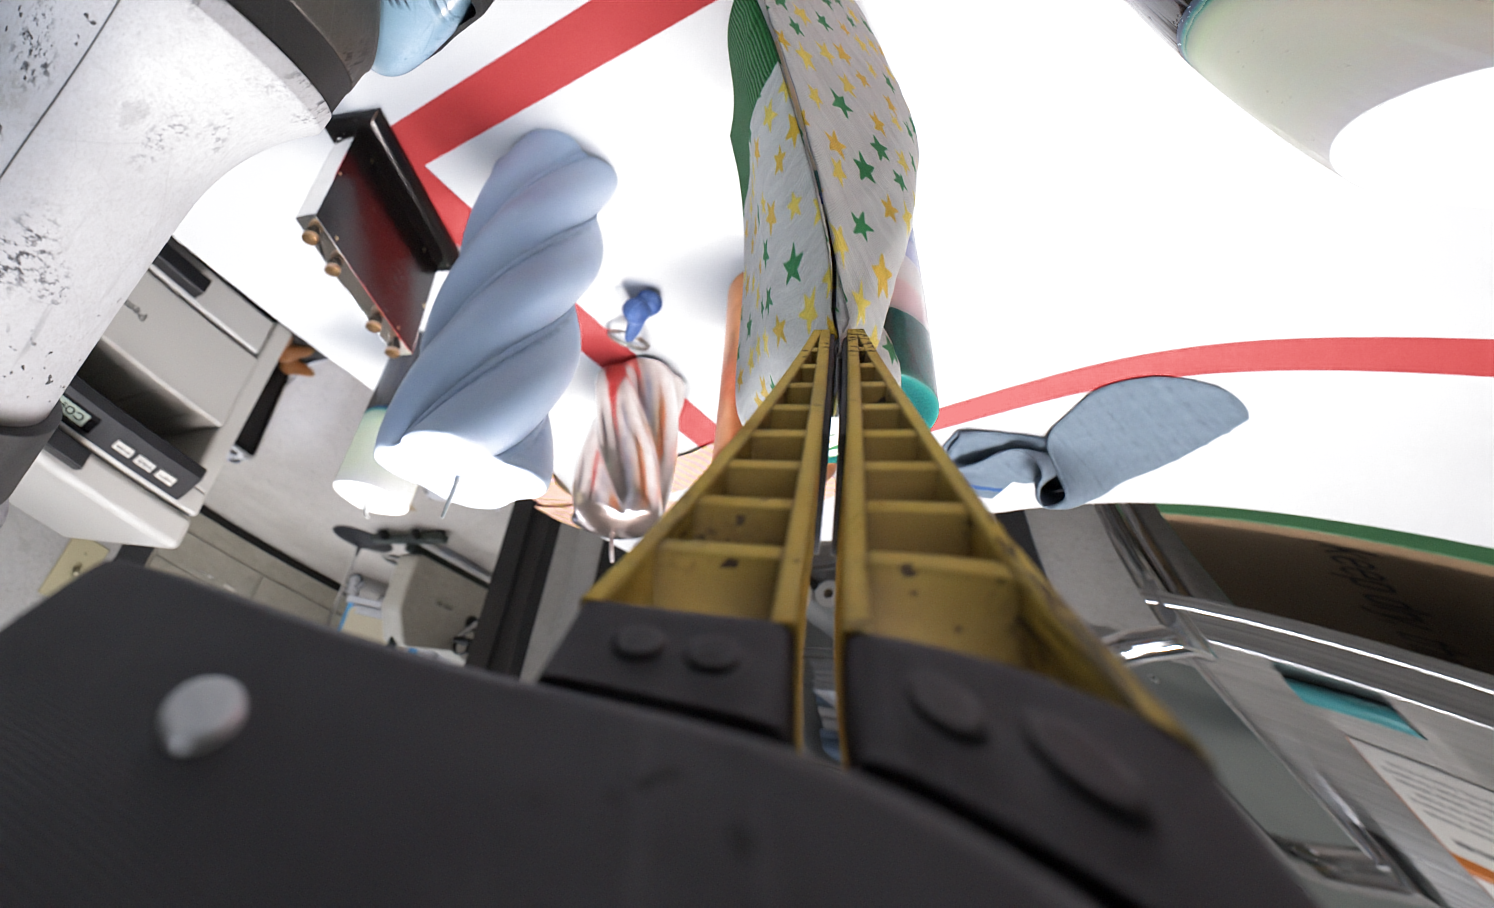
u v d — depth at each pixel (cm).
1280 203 33.0
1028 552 114.7
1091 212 36.4
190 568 394.1
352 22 14.8
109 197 13.1
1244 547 73.2
